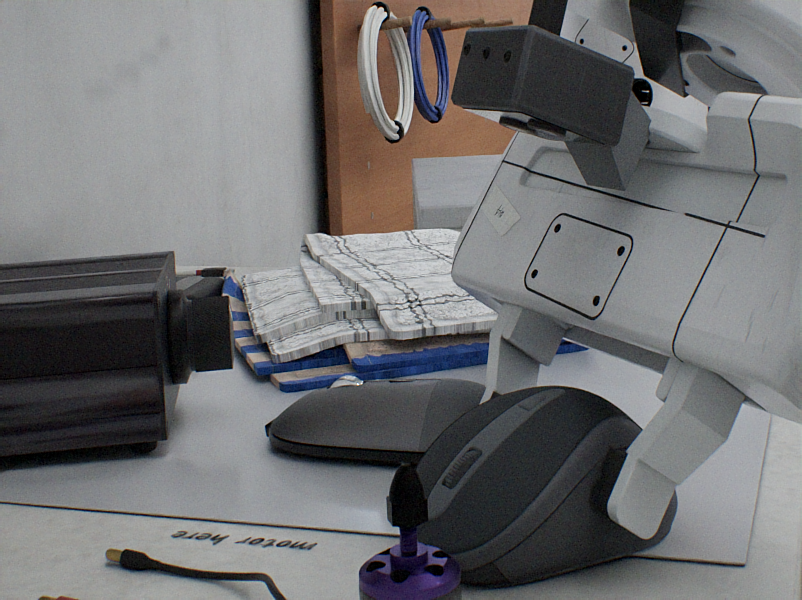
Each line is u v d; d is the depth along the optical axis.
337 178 1.504
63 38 1.025
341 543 0.422
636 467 0.376
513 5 2.301
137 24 1.134
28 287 0.531
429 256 0.764
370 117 1.598
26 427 0.504
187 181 1.221
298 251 1.472
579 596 0.374
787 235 0.353
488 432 0.406
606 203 0.432
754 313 0.350
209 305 0.555
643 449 0.375
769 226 0.362
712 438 0.376
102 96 1.080
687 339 0.368
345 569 0.401
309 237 0.805
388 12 1.541
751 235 0.366
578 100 0.385
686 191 0.403
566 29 1.100
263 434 0.539
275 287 0.742
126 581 0.399
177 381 0.553
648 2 0.419
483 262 0.479
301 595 0.383
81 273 0.558
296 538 0.428
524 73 0.375
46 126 1.004
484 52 0.394
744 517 0.425
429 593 0.325
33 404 0.505
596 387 0.588
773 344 0.338
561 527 0.381
